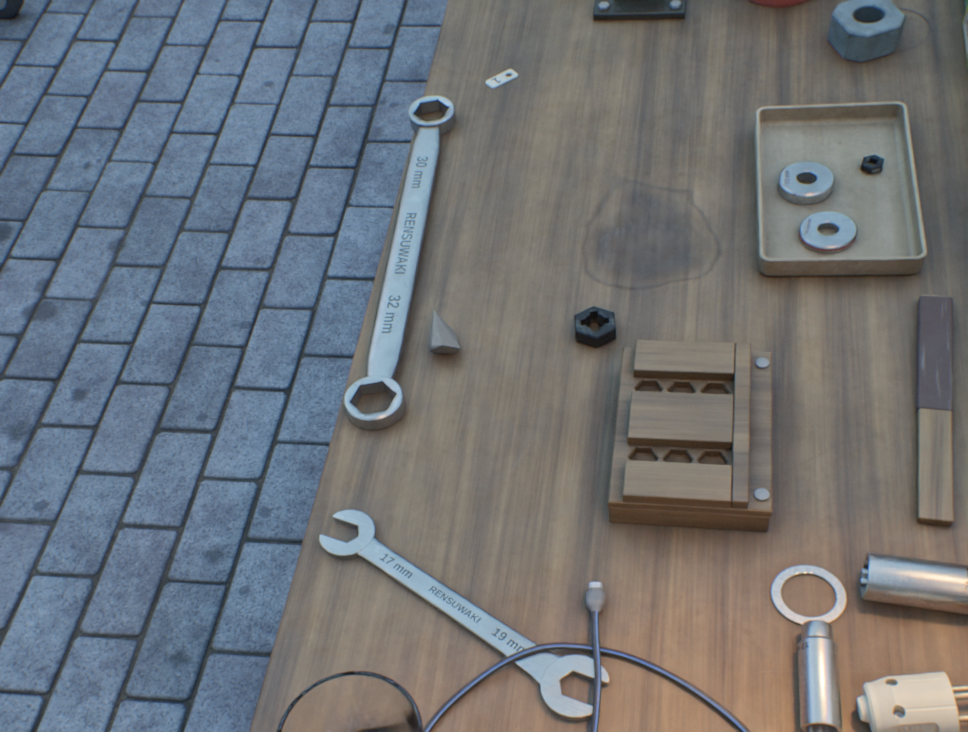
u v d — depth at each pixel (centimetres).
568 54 118.7
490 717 76.7
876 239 98.9
